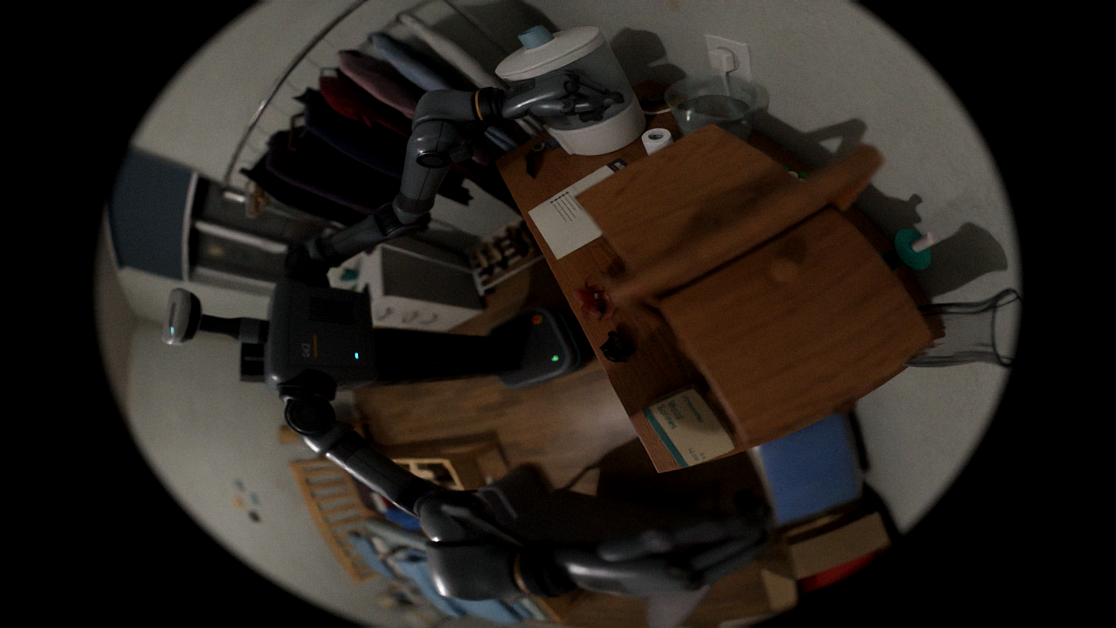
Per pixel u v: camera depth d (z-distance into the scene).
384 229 0.525
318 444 0.301
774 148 0.309
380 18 0.387
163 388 0.660
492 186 0.901
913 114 0.070
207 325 0.256
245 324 0.330
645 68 0.453
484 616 0.463
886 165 0.151
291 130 0.443
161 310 0.813
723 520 0.086
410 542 1.037
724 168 0.192
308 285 0.468
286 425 1.597
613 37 0.404
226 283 1.166
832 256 0.138
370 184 0.805
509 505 0.973
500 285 1.760
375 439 2.080
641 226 0.216
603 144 0.423
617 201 0.233
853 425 0.486
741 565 0.066
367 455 0.342
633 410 0.321
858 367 0.112
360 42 0.451
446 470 1.574
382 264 1.213
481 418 1.553
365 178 0.790
